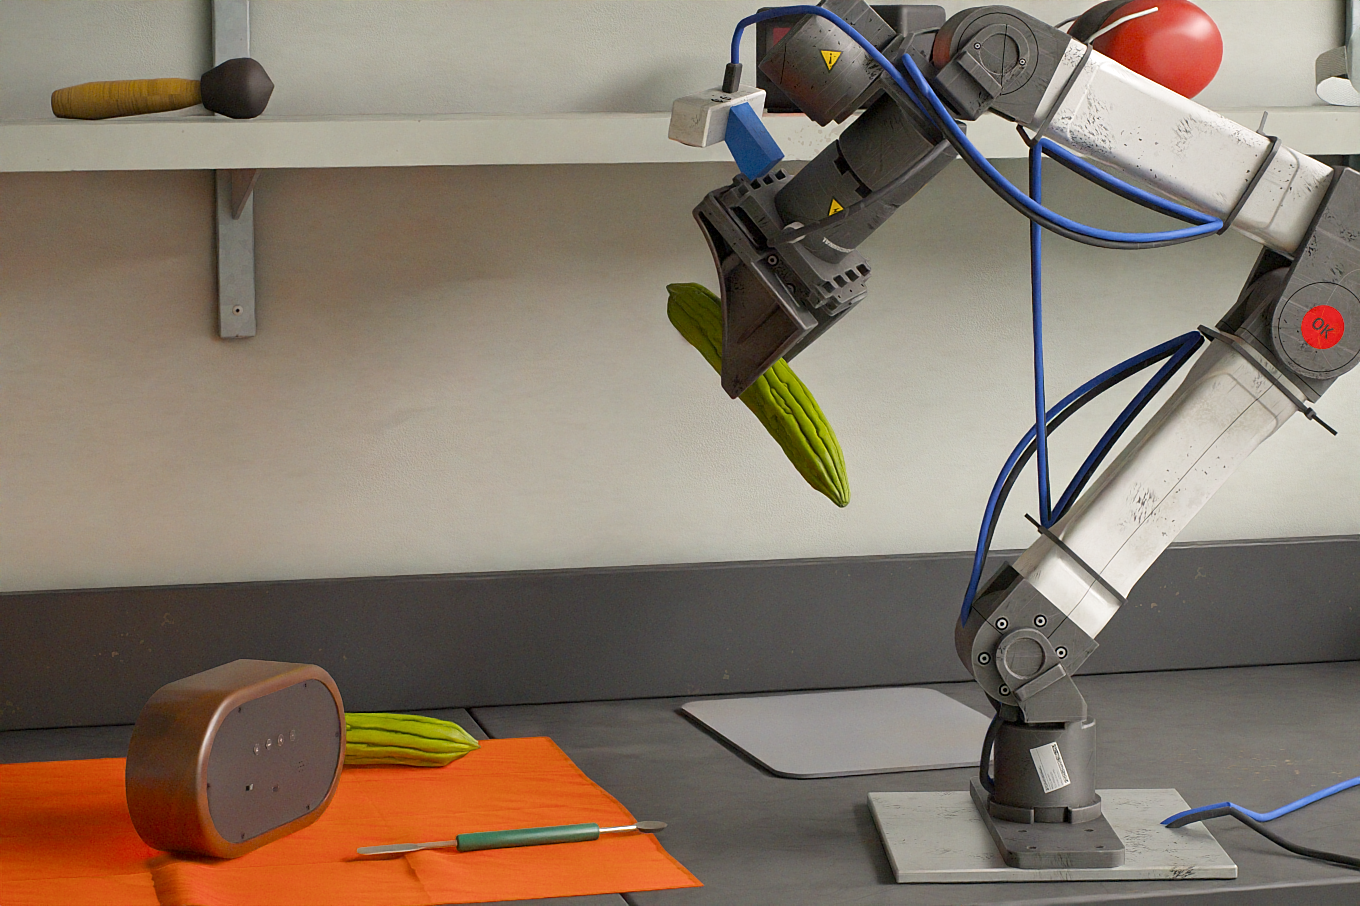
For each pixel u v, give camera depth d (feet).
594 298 7.794
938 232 7.975
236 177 7.397
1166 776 6.995
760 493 7.950
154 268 7.542
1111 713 7.670
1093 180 6.173
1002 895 6.013
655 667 7.867
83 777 7.016
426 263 7.689
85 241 7.498
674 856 6.323
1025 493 8.111
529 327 7.766
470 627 7.748
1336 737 7.381
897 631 8.000
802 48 6.107
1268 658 8.242
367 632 7.691
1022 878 6.099
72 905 5.963
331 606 7.664
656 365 7.850
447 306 7.714
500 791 6.881
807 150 7.018
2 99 7.415
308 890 6.067
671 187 7.805
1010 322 8.047
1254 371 6.229
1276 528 8.282
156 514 7.613
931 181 7.955
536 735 7.461
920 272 7.977
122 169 6.685
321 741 6.576
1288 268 6.380
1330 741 7.338
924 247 7.971
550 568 7.850
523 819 6.626
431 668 7.738
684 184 7.812
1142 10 7.401
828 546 8.008
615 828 6.438
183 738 6.157
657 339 7.843
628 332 7.824
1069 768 6.314
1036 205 5.983
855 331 7.956
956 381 8.033
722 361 6.394
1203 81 7.445
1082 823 6.317
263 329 7.619
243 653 7.628
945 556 8.008
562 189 7.744
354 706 7.706
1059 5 7.976
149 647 7.575
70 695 7.546
